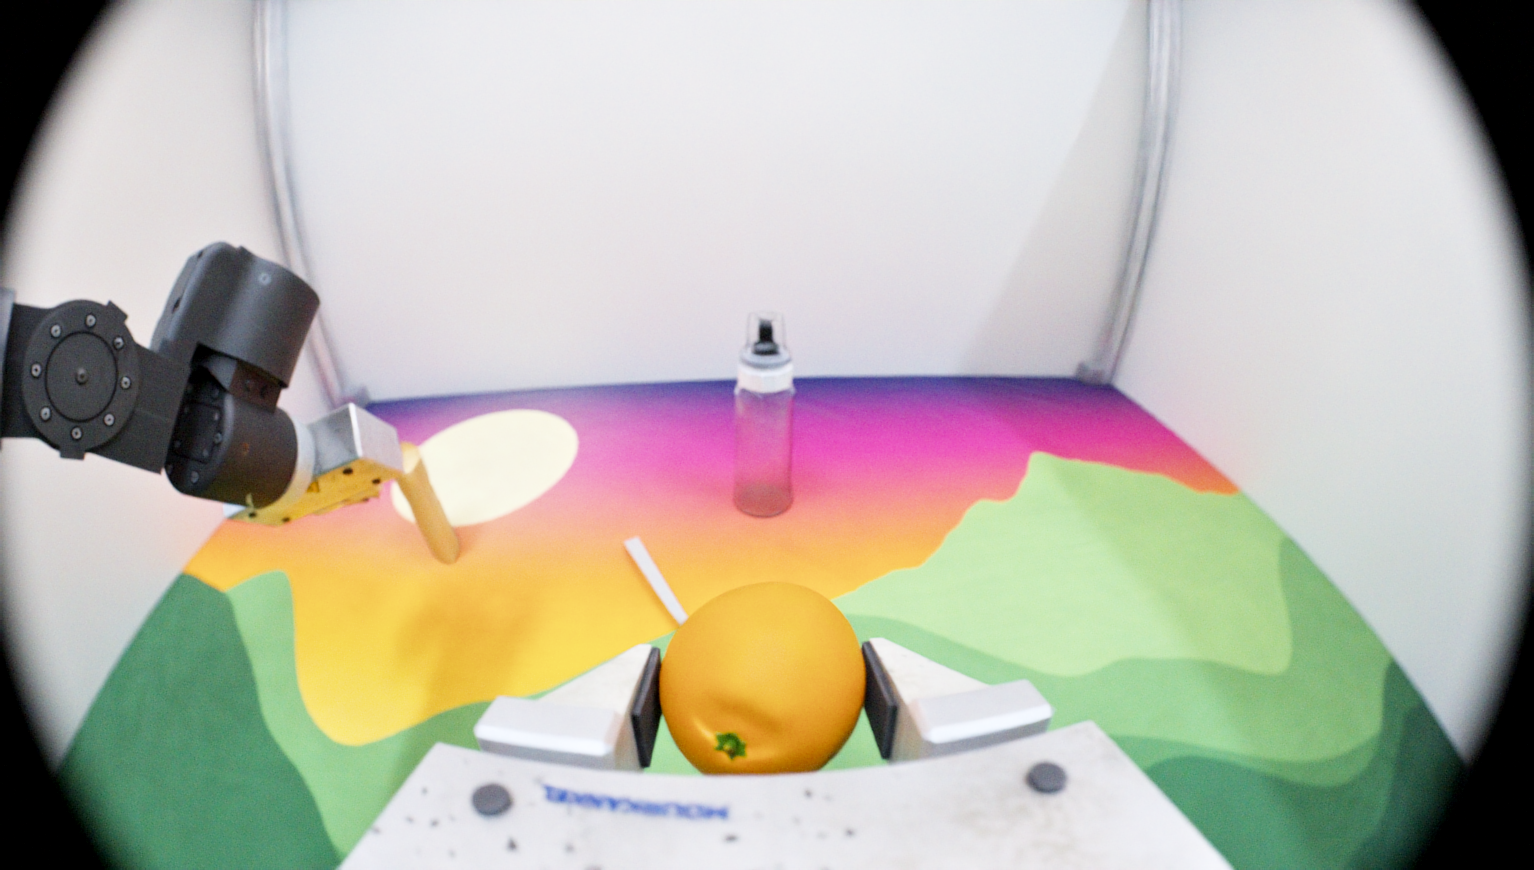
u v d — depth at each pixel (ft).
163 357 0.280
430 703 0.851
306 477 0.573
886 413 2.065
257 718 0.660
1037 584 1.208
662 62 1.531
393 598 1.097
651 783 0.181
